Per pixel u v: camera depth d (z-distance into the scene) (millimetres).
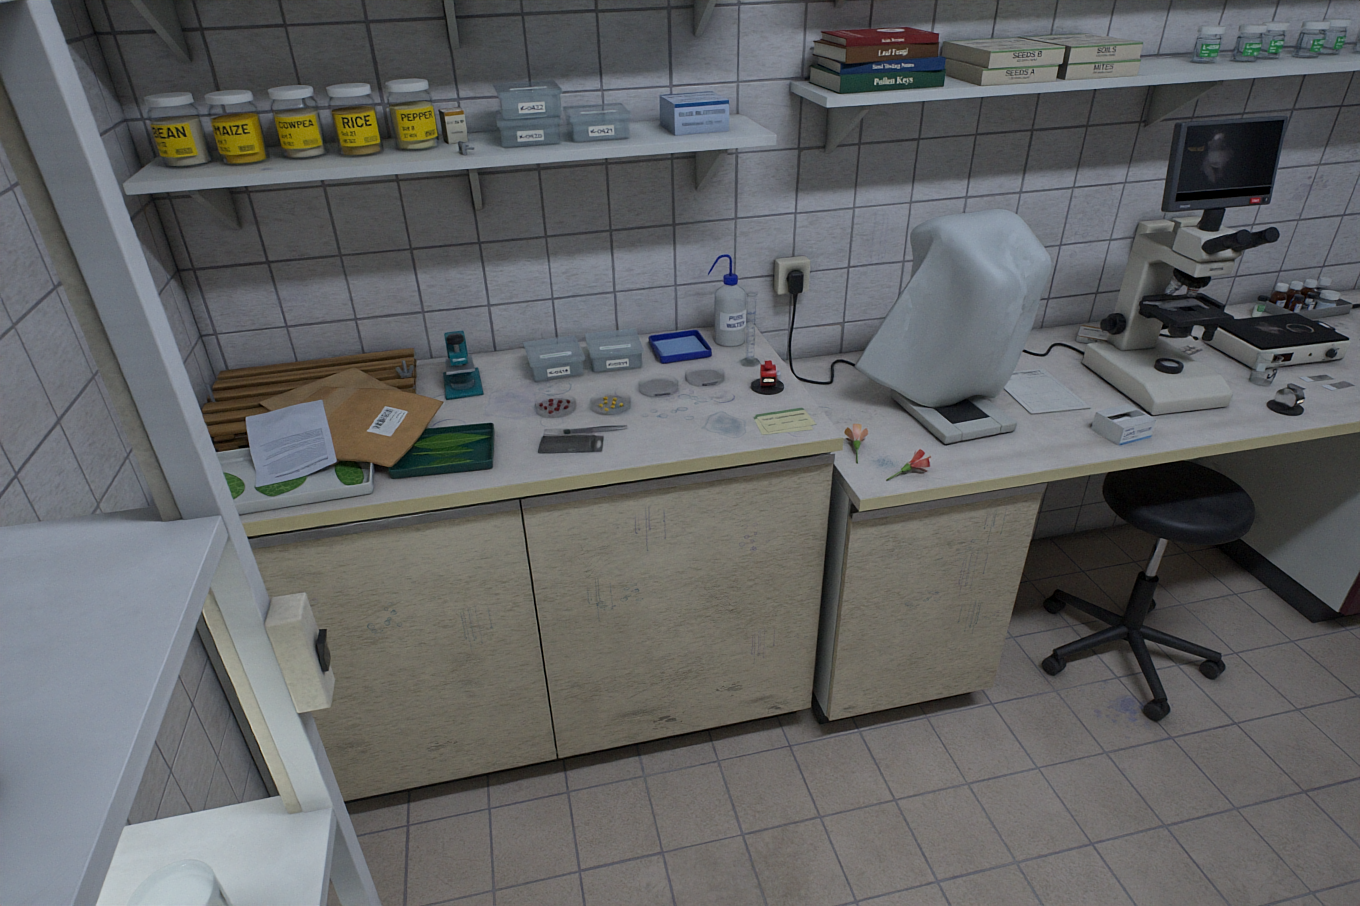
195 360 1822
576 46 1742
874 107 1945
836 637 1946
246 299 1856
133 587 582
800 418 1727
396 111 1600
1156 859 1857
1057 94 2028
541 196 1884
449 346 1855
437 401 1727
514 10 1684
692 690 1988
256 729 774
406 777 1926
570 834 1943
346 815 888
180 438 614
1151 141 2148
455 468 1579
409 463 1614
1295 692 2242
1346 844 1875
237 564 679
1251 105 2159
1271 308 2406
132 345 573
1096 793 1999
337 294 1894
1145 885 1808
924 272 1771
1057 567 2697
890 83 1730
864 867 1858
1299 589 2484
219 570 678
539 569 1704
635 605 1811
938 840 1908
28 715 488
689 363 1960
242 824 832
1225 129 1736
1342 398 1988
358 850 916
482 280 1951
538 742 1963
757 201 1999
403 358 1914
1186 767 2054
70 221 527
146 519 651
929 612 1957
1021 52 1737
